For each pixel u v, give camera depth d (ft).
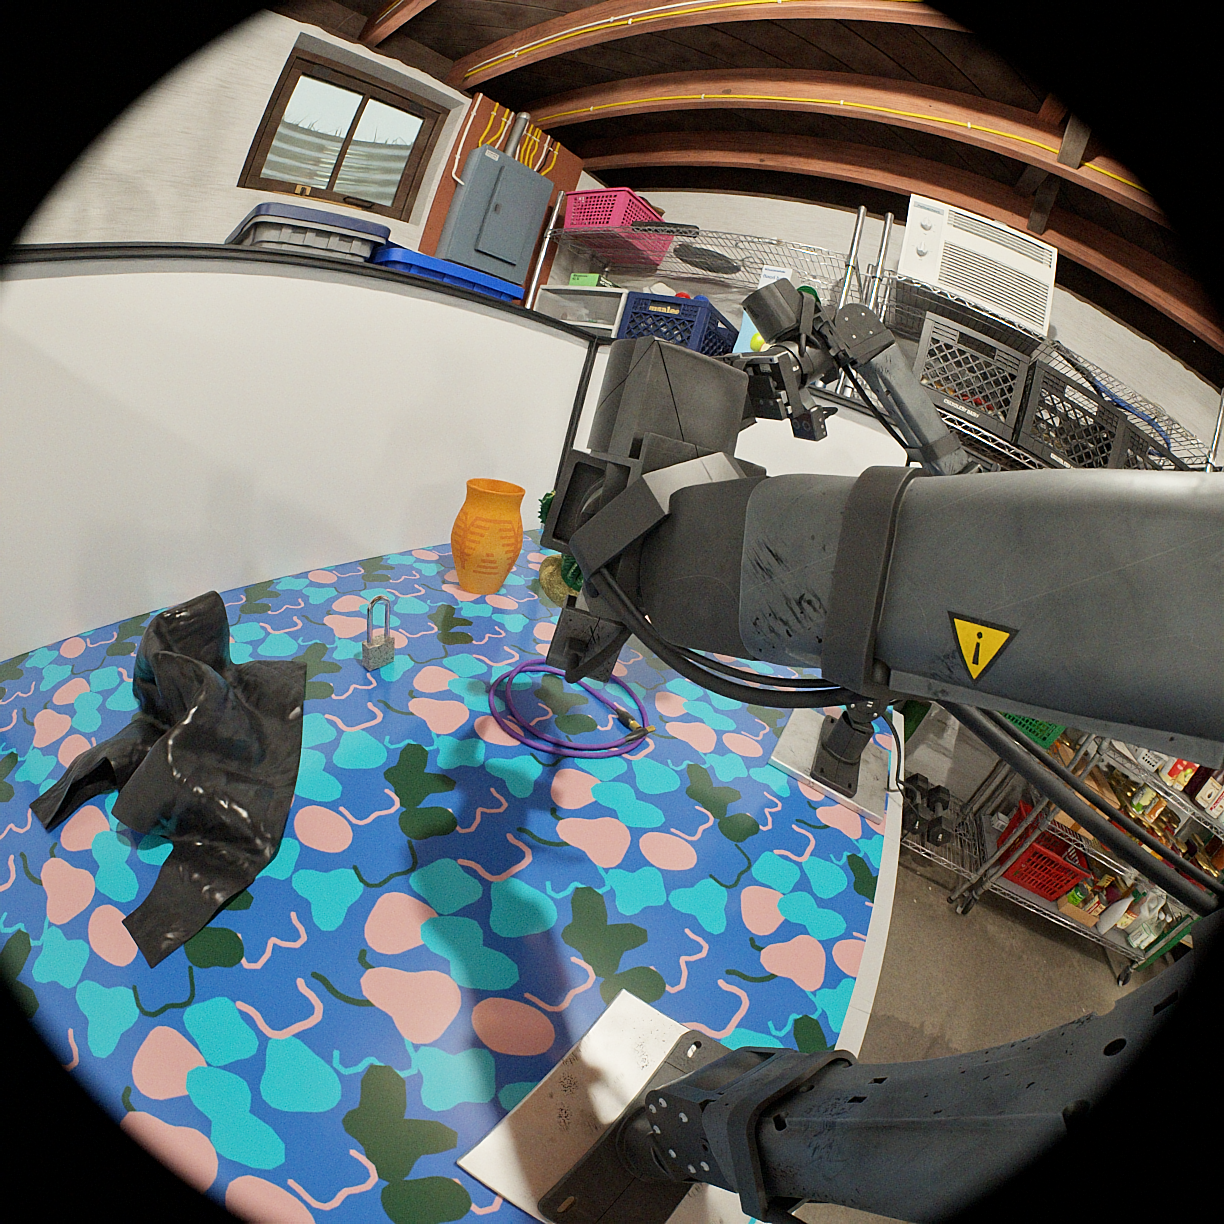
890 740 2.400
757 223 4.440
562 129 4.182
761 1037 0.851
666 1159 0.399
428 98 2.599
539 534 4.071
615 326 4.483
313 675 1.719
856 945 1.148
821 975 1.043
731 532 0.466
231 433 1.683
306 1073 0.515
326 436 2.166
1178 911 1.985
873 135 2.457
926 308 3.101
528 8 1.565
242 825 0.926
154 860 0.766
